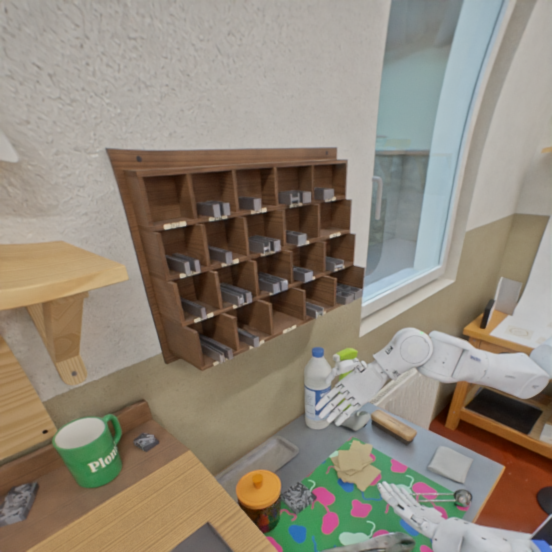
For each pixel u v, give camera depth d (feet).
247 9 2.022
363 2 2.576
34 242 1.647
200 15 1.872
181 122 1.915
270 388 3.353
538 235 7.045
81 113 1.635
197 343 2.054
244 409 3.187
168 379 2.474
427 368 2.539
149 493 1.924
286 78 2.287
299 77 2.355
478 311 7.775
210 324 2.388
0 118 1.513
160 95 1.813
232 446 3.256
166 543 1.785
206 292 2.247
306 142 2.591
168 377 2.468
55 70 1.576
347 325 3.962
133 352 2.209
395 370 2.518
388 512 2.814
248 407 3.218
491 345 6.625
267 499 2.442
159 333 2.258
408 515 2.226
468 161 5.083
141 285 2.089
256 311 2.491
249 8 2.029
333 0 2.397
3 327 1.679
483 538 1.921
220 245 2.349
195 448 2.916
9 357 1.695
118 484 1.927
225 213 2.083
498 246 7.137
